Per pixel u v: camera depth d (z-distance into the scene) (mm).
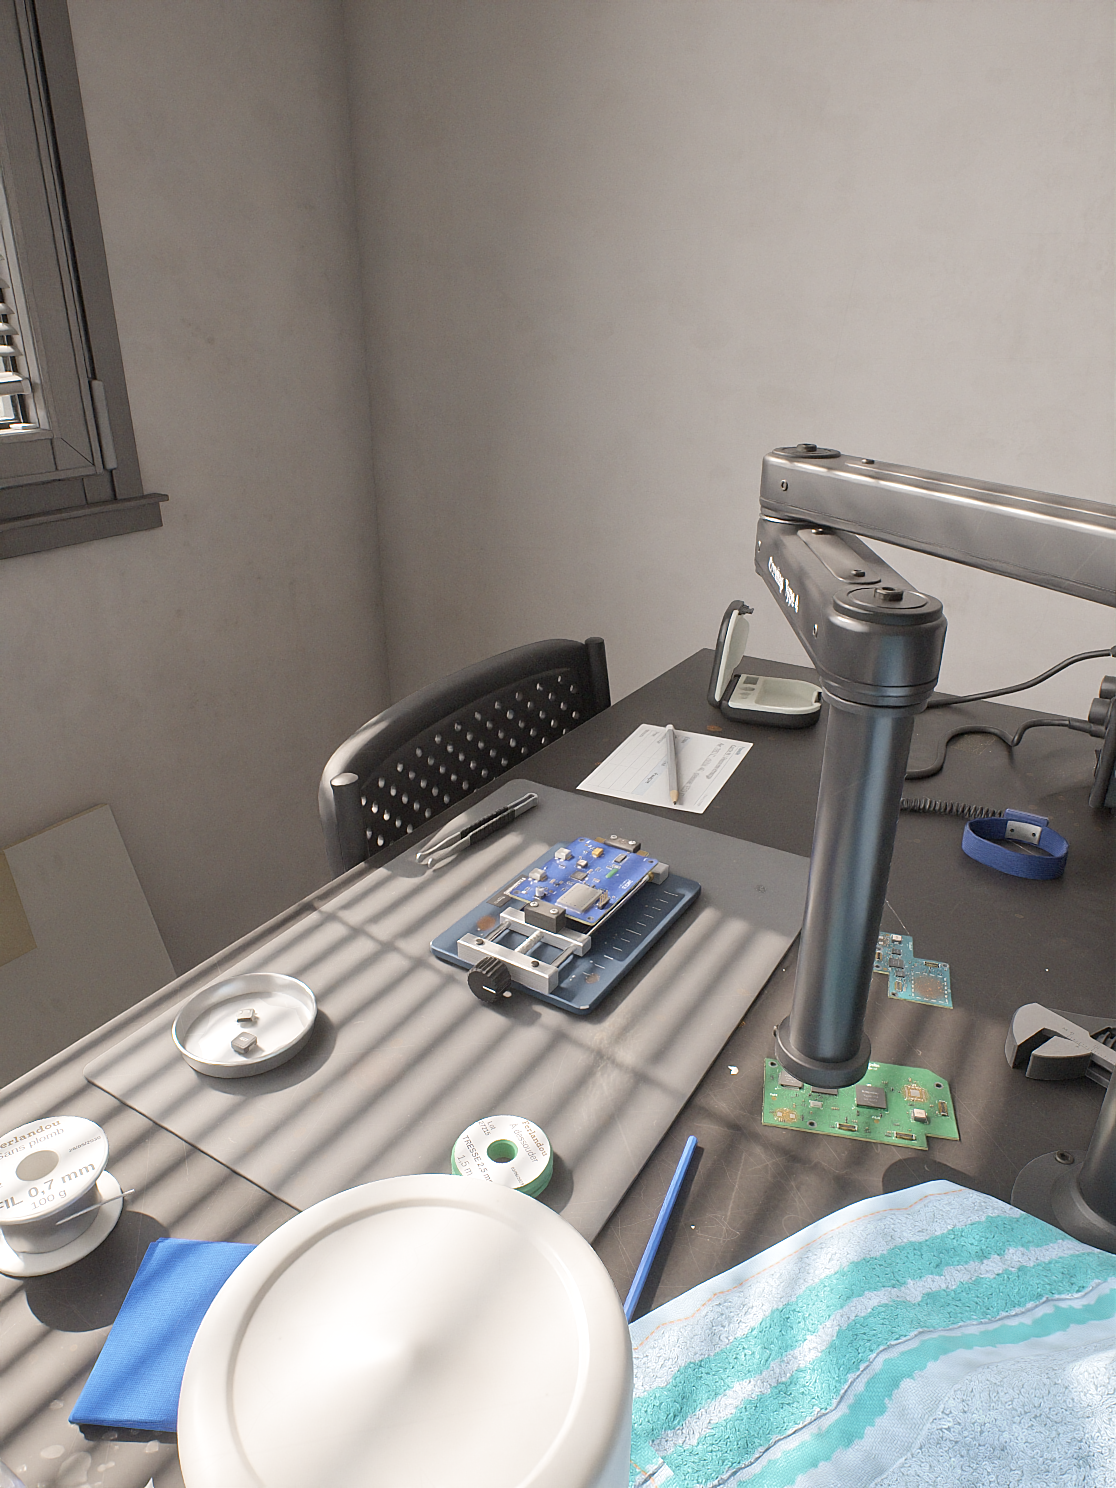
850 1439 314
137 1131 452
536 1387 130
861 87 893
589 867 618
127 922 1117
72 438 973
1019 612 980
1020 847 696
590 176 1061
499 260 1156
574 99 1040
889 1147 445
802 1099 471
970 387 933
